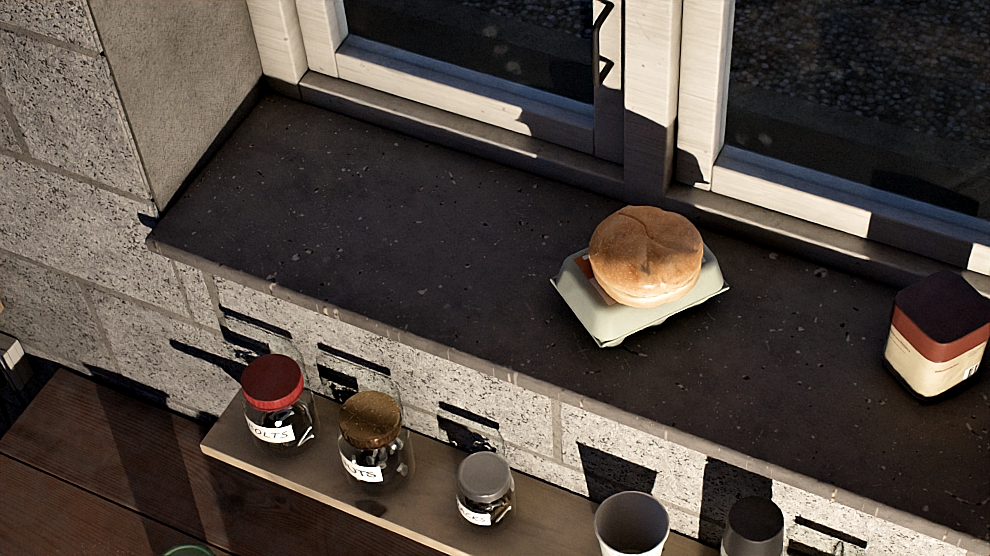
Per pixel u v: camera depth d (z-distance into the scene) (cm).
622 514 166.8
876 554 157.8
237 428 186.4
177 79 170.4
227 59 178.6
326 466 182.0
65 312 206.0
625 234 154.0
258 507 201.7
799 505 157.7
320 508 201.0
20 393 235.5
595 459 169.8
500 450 178.5
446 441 183.0
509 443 176.5
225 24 175.8
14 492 205.8
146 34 162.4
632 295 152.7
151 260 183.8
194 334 193.0
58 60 160.4
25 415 213.9
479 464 170.3
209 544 199.2
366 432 170.7
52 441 210.8
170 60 168.0
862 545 157.7
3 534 201.7
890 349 153.2
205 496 203.4
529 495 177.6
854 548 158.8
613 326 155.0
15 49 162.7
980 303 147.8
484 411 173.2
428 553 195.6
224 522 200.6
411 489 179.2
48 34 157.7
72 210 183.6
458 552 173.7
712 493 163.7
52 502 204.4
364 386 182.1
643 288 151.3
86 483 206.0
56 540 200.6
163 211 176.5
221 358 194.5
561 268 159.3
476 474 169.5
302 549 197.2
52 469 207.8
